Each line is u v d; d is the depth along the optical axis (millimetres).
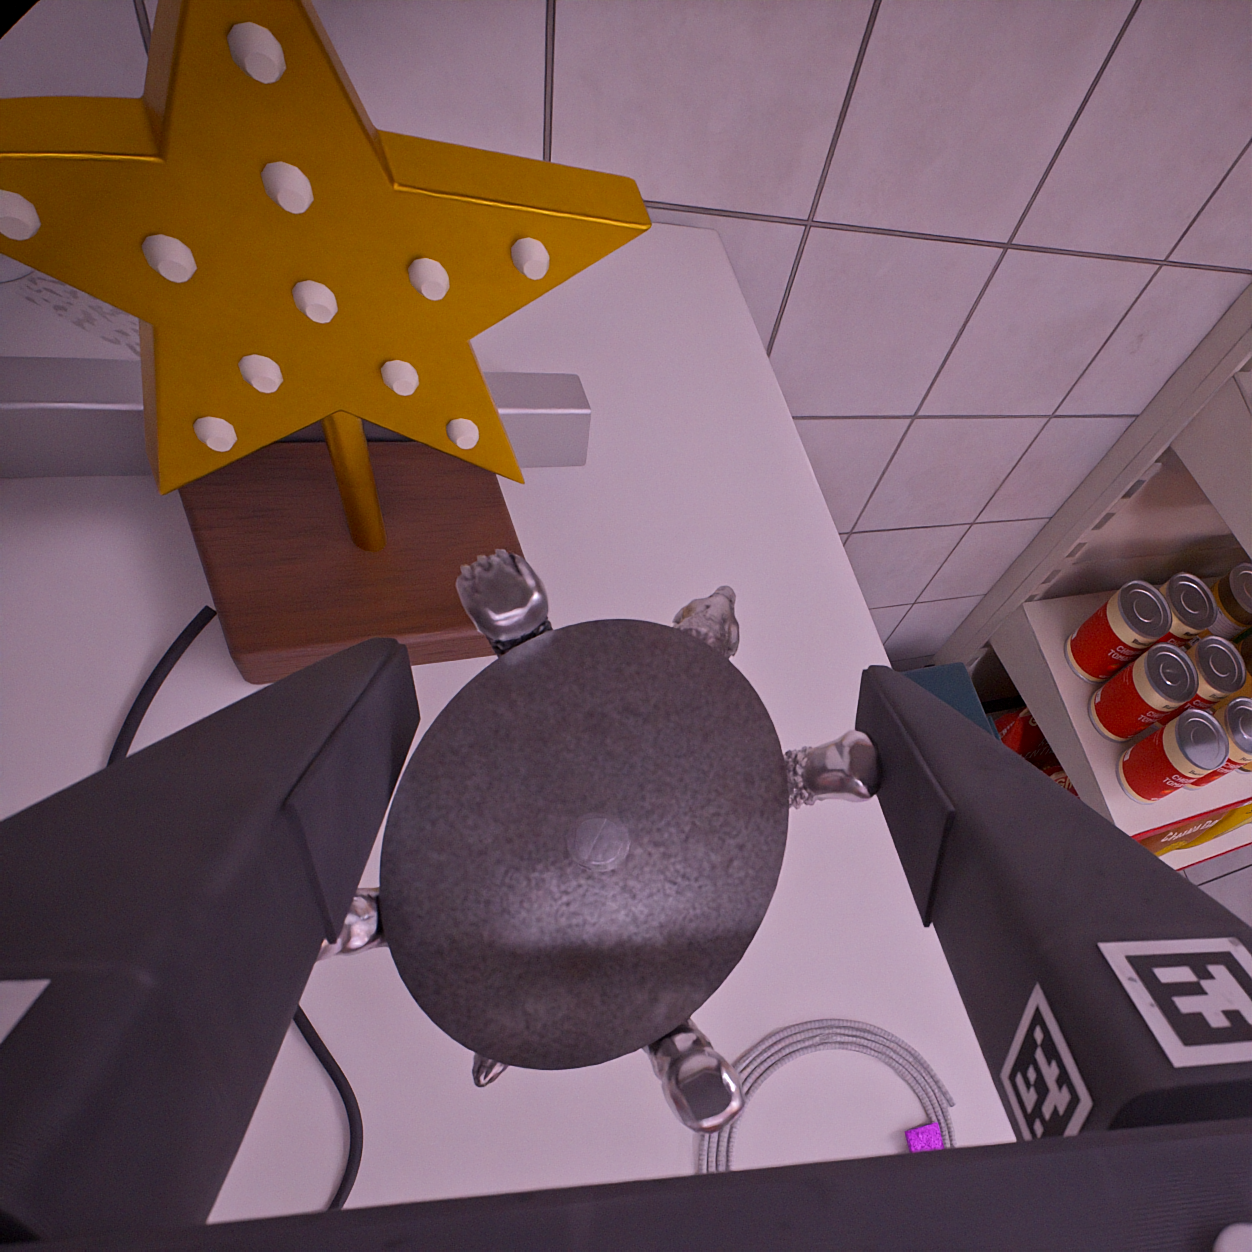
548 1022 139
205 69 180
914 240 541
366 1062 304
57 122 185
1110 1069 81
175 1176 74
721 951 148
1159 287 664
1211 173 579
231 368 241
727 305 462
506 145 408
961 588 1045
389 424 276
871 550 882
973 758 132
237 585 308
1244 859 1790
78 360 295
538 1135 320
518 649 138
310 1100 295
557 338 414
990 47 448
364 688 126
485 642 347
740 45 405
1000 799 121
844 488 763
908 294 580
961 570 999
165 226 204
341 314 238
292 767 103
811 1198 58
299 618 314
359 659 133
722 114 430
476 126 397
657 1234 54
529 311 412
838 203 498
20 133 182
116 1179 66
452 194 220
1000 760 133
